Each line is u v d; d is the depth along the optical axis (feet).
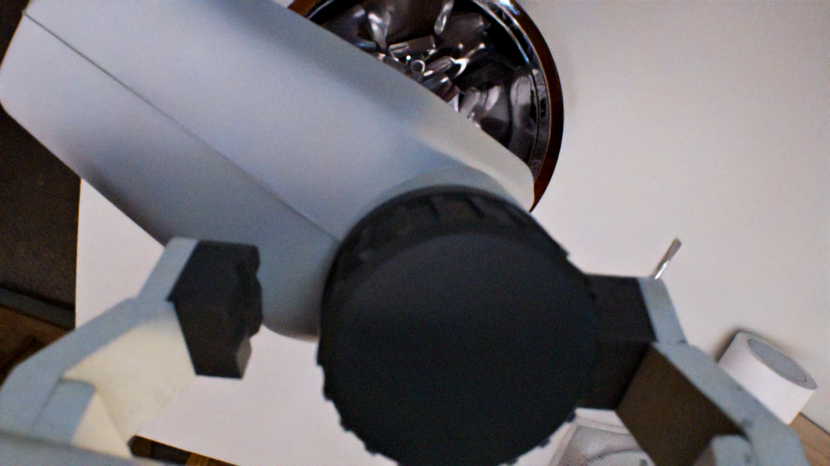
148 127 0.342
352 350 0.243
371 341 0.242
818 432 2.155
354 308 0.238
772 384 1.751
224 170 0.331
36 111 0.370
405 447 0.258
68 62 0.357
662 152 1.792
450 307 0.241
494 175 0.404
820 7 1.579
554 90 1.380
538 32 1.342
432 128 0.333
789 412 1.766
